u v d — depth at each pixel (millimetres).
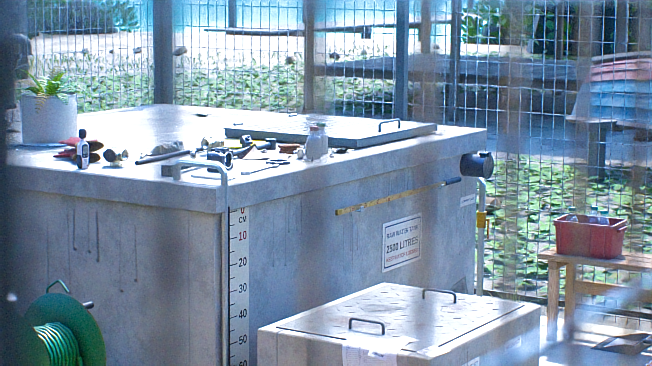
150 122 7067
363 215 6033
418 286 417
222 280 5169
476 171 6723
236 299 5269
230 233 5198
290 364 5075
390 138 6333
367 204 5977
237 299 5274
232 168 5531
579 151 513
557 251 6597
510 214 465
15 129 277
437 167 6571
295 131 6342
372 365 4876
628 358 577
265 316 5466
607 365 6252
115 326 5456
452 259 6790
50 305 4906
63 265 5564
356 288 6039
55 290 5605
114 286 5432
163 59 305
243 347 5336
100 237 5438
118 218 5376
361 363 4899
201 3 307
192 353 5264
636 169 565
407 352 4841
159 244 312
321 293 367
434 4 397
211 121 7126
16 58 275
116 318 5448
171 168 309
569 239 6552
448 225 6721
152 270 5317
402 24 7163
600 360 6330
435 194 6579
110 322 5467
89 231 5465
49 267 5607
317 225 362
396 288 5766
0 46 271
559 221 6553
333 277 5870
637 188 566
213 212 5087
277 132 6305
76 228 5500
